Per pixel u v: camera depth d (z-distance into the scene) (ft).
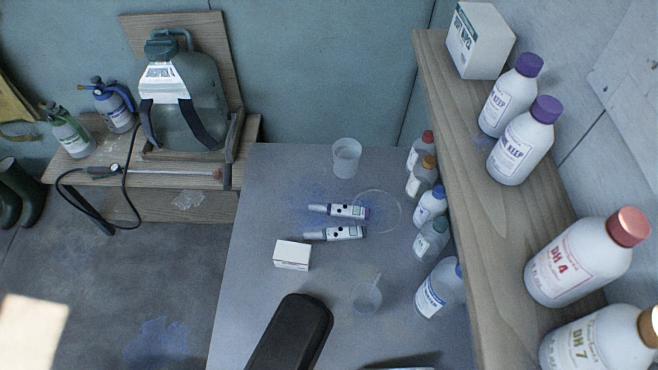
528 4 1.813
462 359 2.298
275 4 3.721
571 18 1.449
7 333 4.780
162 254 5.723
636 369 0.741
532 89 1.450
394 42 4.071
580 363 0.883
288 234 2.857
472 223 1.408
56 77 4.553
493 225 1.403
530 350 1.112
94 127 4.942
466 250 1.336
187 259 5.681
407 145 4.848
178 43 4.059
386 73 4.450
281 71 4.478
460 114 1.791
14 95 4.390
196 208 5.665
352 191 3.119
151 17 3.762
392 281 2.632
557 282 1.072
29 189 5.849
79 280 5.398
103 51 4.219
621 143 1.180
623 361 0.755
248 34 4.039
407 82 4.557
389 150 3.414
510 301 1.215
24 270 5.445
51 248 5.717
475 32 1.755
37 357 4.623
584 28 1.365
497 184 1.526
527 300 1.216
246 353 2.317
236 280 2.622
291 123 5.268
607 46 1.207
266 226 2.899
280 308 2.497
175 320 5.091
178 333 4.980
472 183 1.528
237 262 2.708
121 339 4.886
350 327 2.430
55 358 4.645
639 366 0.737
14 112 4.794
